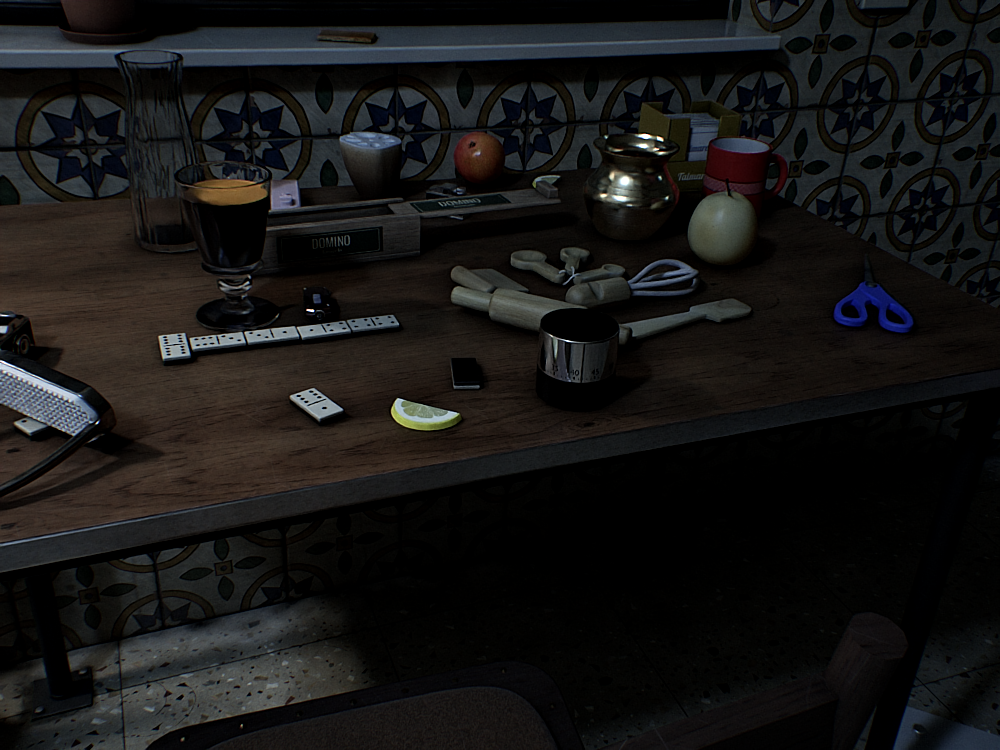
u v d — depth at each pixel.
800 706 0.456
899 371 0.953
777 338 1.005
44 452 0.767
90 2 1.199
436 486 0.785
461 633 1.672
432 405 0.855
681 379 0.919
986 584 1.859
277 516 0.742
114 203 1.256
